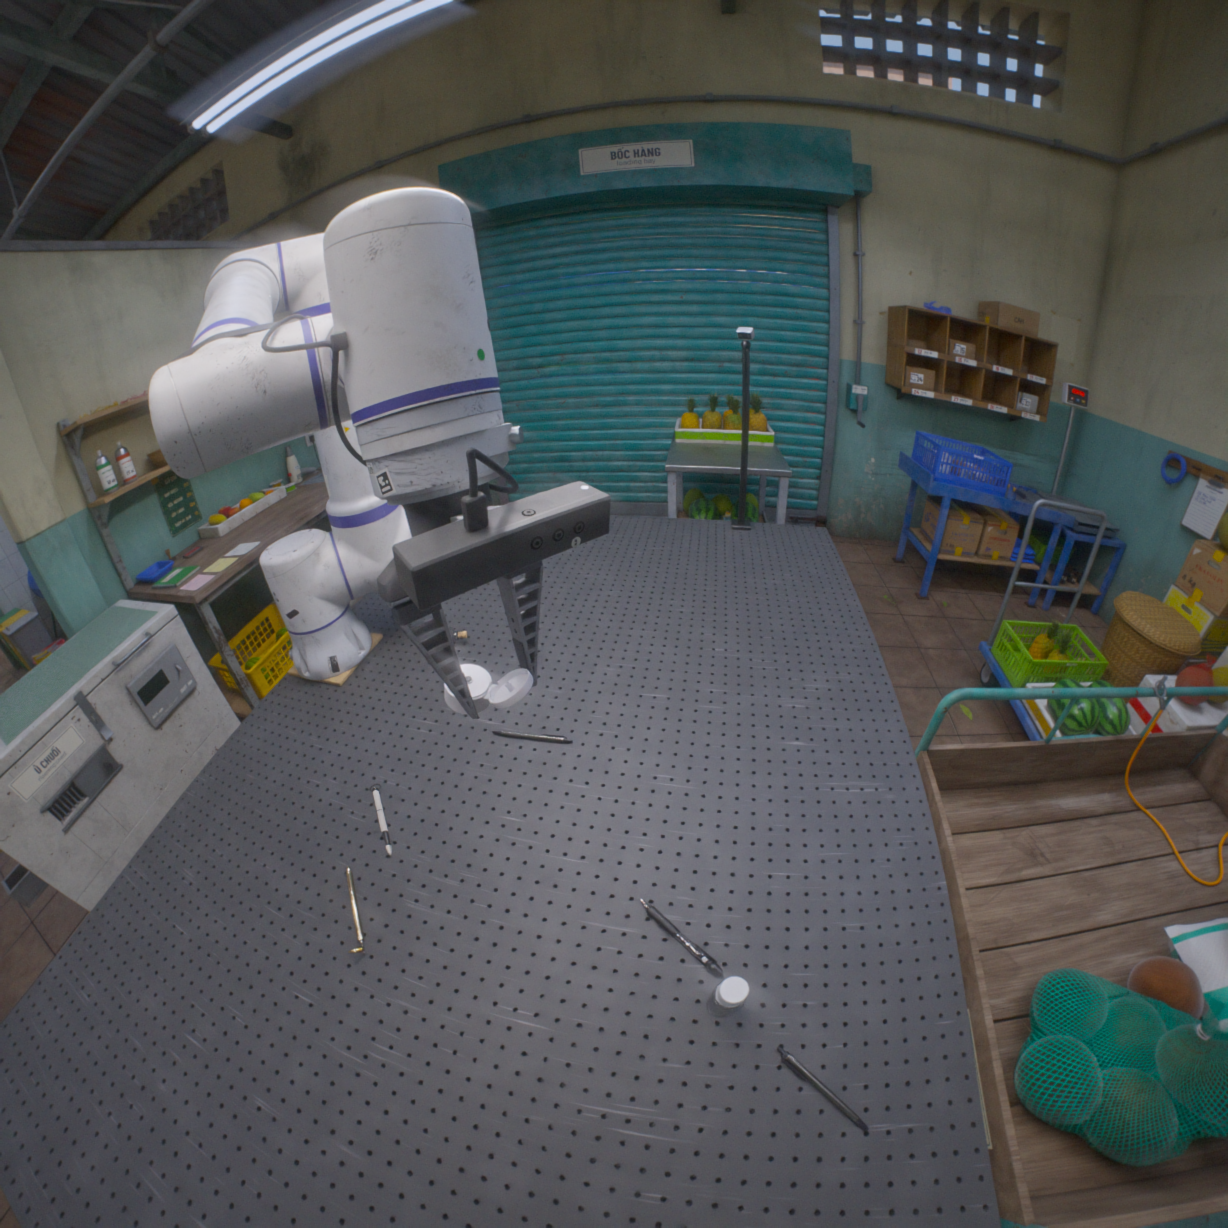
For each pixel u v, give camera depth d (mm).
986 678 1700
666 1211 209
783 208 1961
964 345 1974
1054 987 374
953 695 719
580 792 679
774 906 494
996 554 2179
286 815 632
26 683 836
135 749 1008
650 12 1351
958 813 796
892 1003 349
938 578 2556
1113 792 690
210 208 2351
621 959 459
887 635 2136
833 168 1556
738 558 1257
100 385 1096
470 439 261
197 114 730
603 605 1106
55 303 813
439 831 625
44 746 697
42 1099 182
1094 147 1096
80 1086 209
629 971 445
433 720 823
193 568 1415
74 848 732
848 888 493
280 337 265
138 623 1102
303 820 627
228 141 1935
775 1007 382
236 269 444
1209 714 827
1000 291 1847
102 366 1080
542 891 544
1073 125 1078
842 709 765
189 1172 182
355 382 233
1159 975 312
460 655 982
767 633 970
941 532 2146
